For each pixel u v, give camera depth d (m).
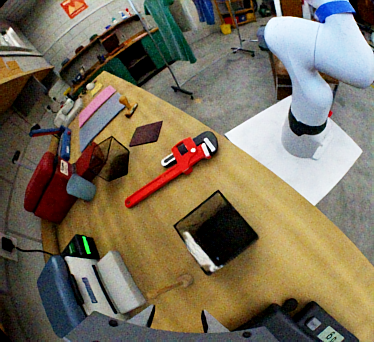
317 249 0.166
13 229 0.216
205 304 0.185
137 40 2.009
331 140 0.397
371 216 0.612
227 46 2.471
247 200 0.247
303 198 0.212
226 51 2.351
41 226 0.343
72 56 1.788
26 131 0.520
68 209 0.406
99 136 0.538
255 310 0.156
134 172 0.367
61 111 0.867
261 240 0.209
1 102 0.227
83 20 1.399
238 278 0.192
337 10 0.062
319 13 0.100
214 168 0.296
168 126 0.400
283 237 0.198
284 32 0.176
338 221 0.755
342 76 0.150
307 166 0.400
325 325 0.075
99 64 2.123
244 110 1.510
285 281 0.164
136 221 0.301
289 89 1.240
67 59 1.651
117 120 0.535
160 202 0.303
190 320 0.175
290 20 0.155
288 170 0.419
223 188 0.271
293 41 0.176
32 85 0.479
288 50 0.200
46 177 0.300
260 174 0.258
